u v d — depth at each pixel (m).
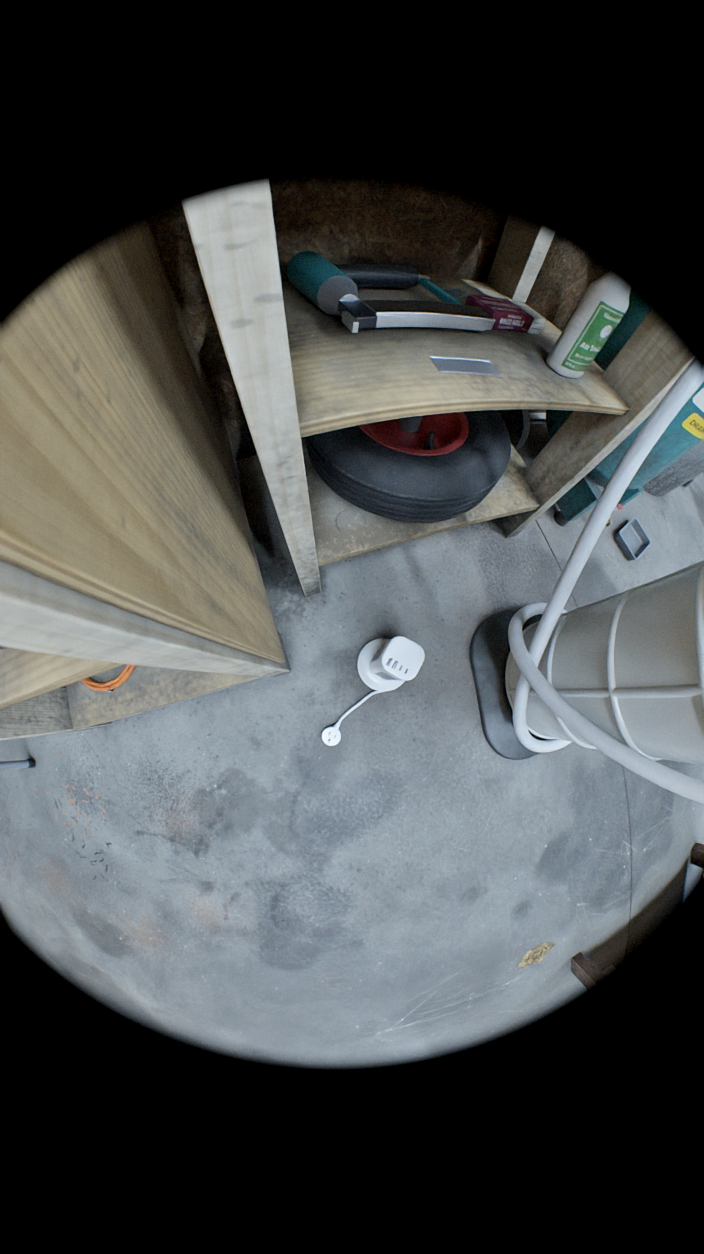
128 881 0.456
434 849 0.490
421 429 0.465
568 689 0.343
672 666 0.184
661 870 0.416
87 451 0.081
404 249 0.268
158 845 0.485
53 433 0.061
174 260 0.210
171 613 0.129
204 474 0.266
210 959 0.413
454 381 0.223
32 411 0.051
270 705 0.558
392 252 0.274
